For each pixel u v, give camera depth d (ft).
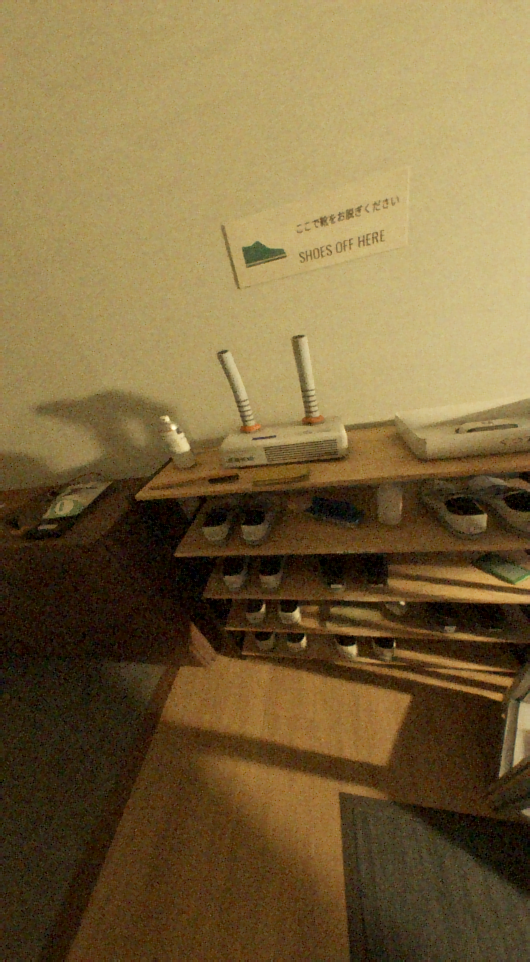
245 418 2.234
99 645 3.656
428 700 3.046
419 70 1.371
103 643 3.589
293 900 2.121
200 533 2.720
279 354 2.257
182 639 3.175
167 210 1.814
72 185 1.803
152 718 3.376
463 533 2.004
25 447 3.258
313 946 1.949
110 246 1.973
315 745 2.887
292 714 3.158
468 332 1.994
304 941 1.970
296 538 2.392
